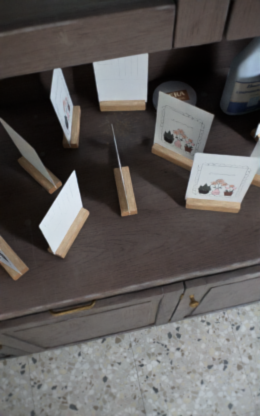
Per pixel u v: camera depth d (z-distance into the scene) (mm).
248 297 1219
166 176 750
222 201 702
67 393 1363
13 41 310
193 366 1397
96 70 729
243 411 1321
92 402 1348
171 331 1454
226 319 1471
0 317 639
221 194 685
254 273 870
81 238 694
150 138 791
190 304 931
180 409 1332
